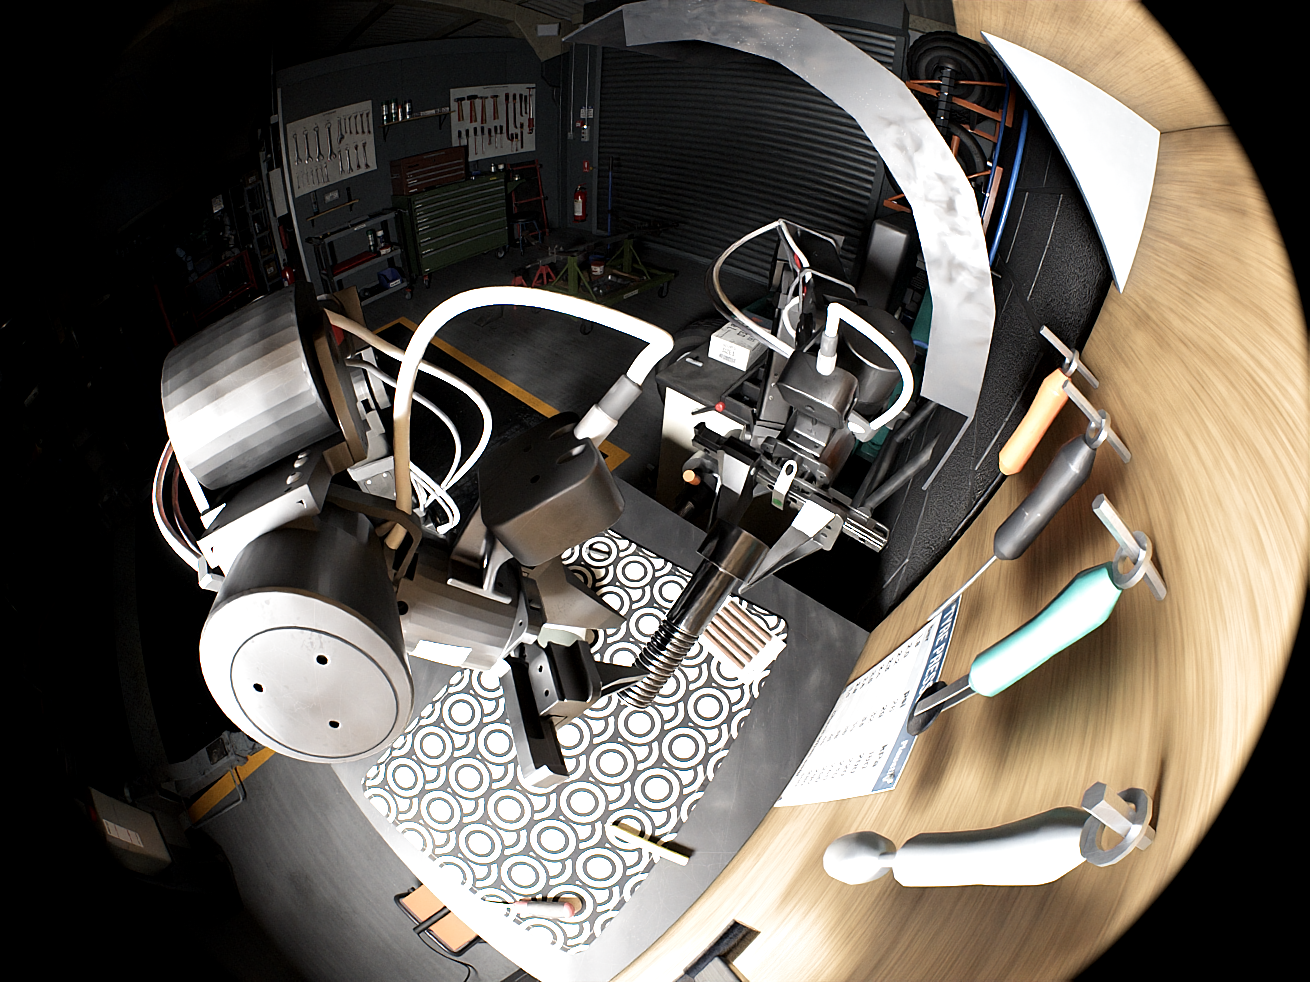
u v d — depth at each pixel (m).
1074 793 0.060
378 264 3.415
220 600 0.059
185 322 3.749
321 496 0.103
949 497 0.611
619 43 0.424
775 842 0.297
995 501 0.338
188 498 1.615
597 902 0.300
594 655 0.541
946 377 0.362
